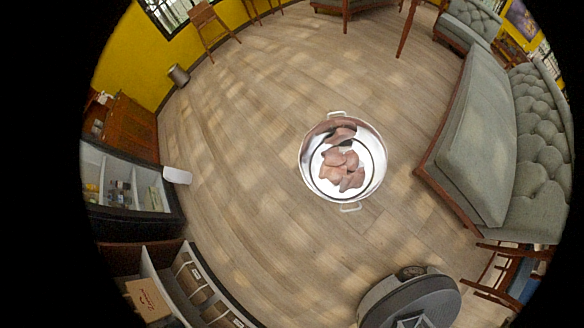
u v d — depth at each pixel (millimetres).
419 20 1426
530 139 260
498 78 526
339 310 571
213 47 1428
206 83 1215
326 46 1175
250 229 758
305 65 1102
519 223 192
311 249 712
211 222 775
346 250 699
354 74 1035
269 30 1421
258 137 929
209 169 891
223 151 923
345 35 1230
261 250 717
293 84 1042
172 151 990
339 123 721
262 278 658
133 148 571
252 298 603
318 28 1314
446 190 554
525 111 327
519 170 307
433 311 293
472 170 373
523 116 338
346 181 700
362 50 1131
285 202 797
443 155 444
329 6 1240
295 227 753
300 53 1165
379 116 913
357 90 984
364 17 1390
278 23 1474
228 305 481
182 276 453
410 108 920
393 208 746
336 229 738
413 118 896
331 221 753
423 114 901
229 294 591
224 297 510
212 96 1121
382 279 589
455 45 995
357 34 1231
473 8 550
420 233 684
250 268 679
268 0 1359
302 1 1793
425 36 1246
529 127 279
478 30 731
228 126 983
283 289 634
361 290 611
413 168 801
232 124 984
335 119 683
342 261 680
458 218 672
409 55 1102
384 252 676
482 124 413
